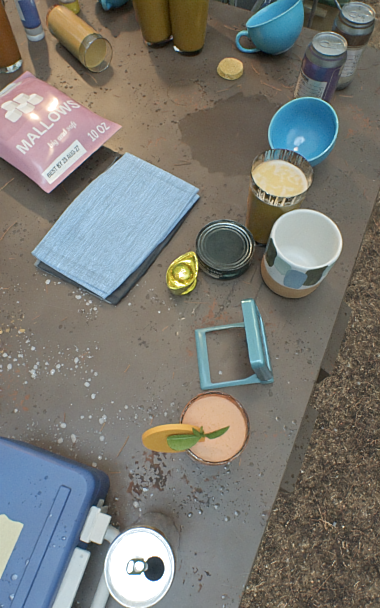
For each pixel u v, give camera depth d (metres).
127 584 0.310
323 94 0.657
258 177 0.522
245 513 0.468
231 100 0.730
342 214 0.635
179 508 0.469
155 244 0.593
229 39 0.797
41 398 0.516
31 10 0.738
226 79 0.752
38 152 0.602
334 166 0.673
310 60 0.619
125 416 0.509
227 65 0.751
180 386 0.525
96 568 0.444
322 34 0.623
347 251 0.609
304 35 0.805
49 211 0.629
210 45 0.789
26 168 0.604
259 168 0.528
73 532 0.379
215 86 0.744
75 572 0.381
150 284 0.582
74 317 0.560
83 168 0.663
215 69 0.762
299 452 0.740
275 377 0.531
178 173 0.662
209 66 0.765
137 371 0.532
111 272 0.573
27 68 0.755
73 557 0.386
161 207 0.619
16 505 0.386
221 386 0.518
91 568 0.443
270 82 0.750
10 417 0.506
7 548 0.372
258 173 0.525
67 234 0.592
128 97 0.729
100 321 0.558
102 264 0.578
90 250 0.586
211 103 0.726
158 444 0.369
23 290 0.575
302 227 0.547
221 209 0.635
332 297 0.578
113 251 0.586
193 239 0.613
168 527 0.379
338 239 0.503
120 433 0.500
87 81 0.744
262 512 0.468
